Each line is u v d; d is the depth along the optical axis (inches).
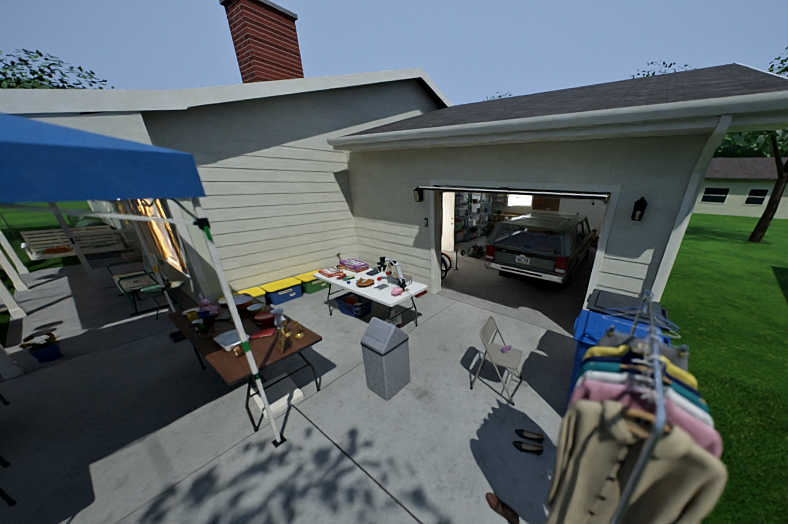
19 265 225.34
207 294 163.28
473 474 81.67
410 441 91.41
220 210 159.81
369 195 217.50
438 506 73.47
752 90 89.34
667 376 43.94
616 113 96.10
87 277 223.70
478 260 299.04
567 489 45.07
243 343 73.44
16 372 115.28
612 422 36.72
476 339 150.84
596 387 41.58
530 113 133.14
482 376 122.53
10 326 151.76
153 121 130.41
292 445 89.03
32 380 113.50
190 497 74.05
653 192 114.65
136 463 82.32
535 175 139.96
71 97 104.24
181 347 137.39
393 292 133.87
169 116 134.35
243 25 156.57
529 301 200.27
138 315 166.81
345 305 169.23
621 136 111.16
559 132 111.84
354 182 223.07
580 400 39.87
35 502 72.06
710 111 83.73
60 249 230.98
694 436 35.32
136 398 105.86
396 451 87.95
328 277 158.17
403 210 201.21
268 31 164.15
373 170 205.83
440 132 138.71
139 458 83.77
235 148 158.93
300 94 180.97
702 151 102.13
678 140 105.42
